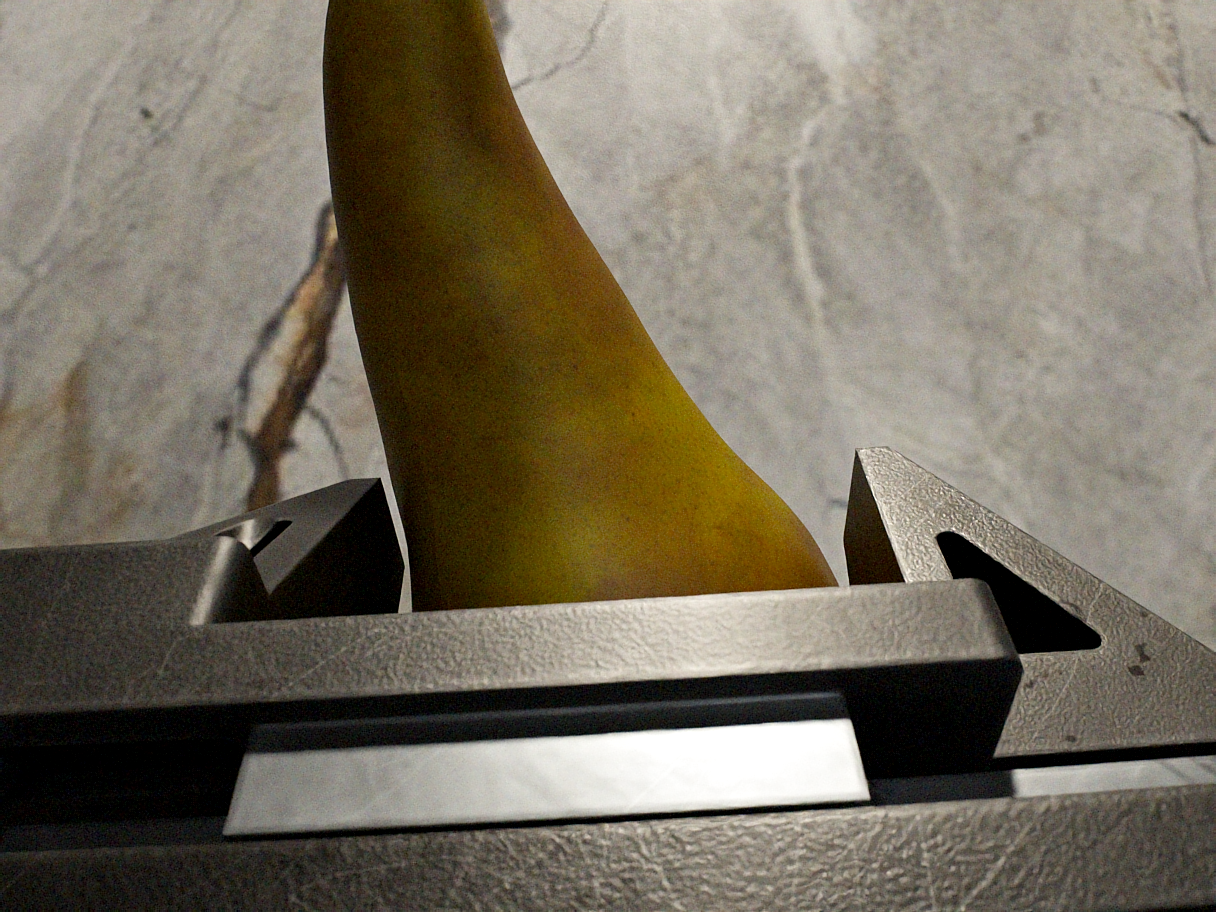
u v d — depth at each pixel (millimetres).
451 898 55
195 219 330
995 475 298
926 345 312
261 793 63
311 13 358
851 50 350
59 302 321
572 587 110
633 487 115
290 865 57
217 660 68
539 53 351
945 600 69
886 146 336
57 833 67
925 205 329
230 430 305
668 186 332
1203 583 286
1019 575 104
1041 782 67
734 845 56
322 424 306
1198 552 289
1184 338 312
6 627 71
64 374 312
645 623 69
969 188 331
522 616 70
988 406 305
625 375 120
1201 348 311
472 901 54
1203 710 89
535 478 113
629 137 339
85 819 74
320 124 342
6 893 56
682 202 330
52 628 71
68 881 56
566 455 113
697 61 349
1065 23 353
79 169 338
